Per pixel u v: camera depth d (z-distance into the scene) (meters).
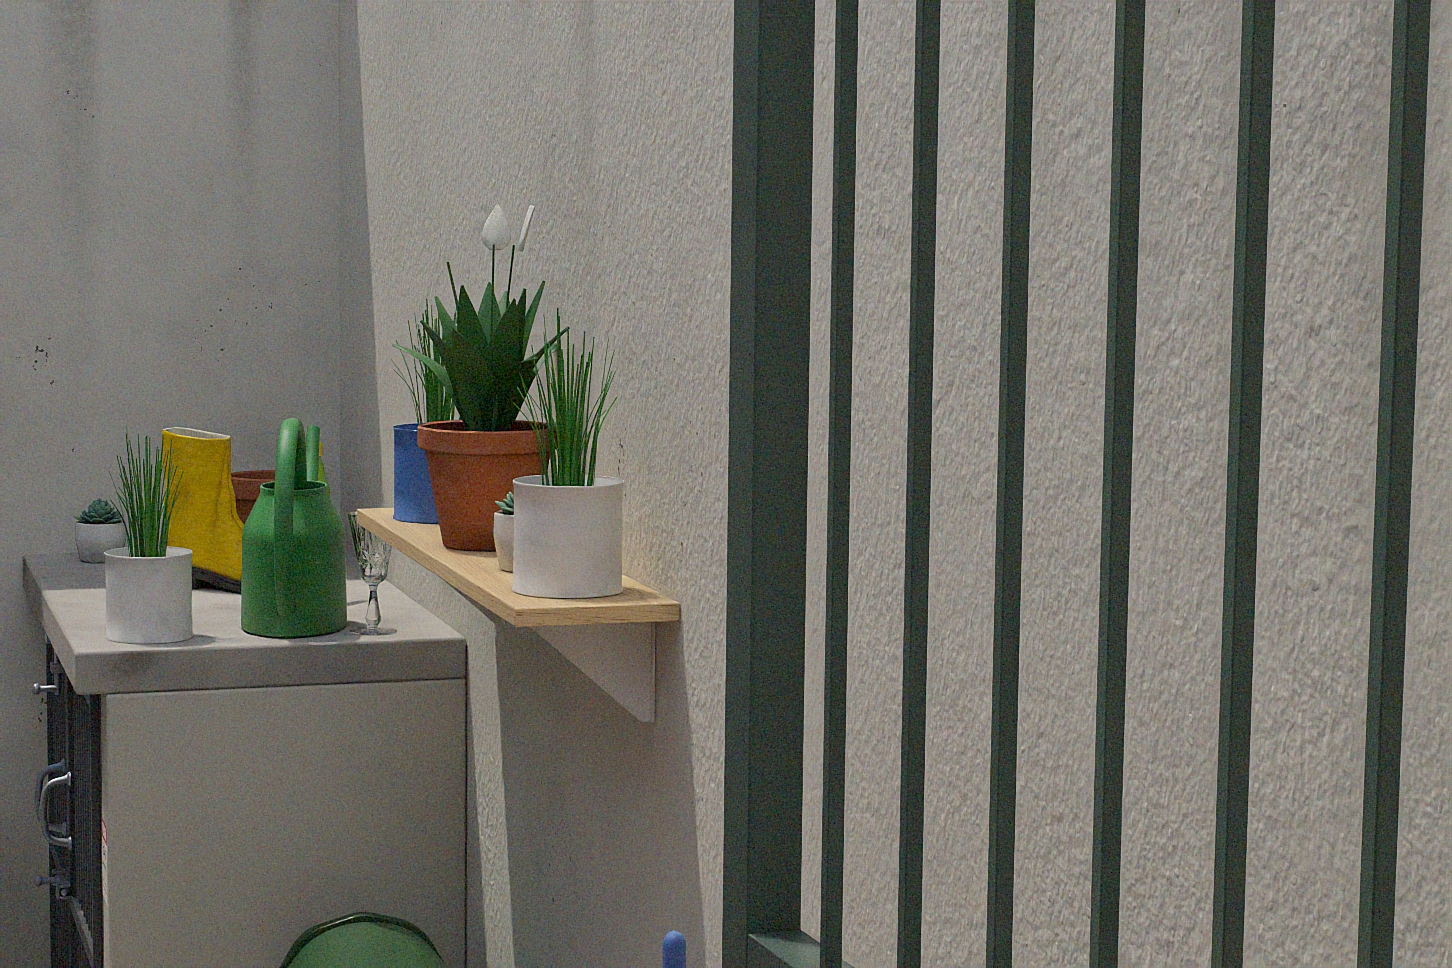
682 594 2.963
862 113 2.423
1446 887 1.575
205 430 4.814
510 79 3.639
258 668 3.867
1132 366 1.228
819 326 2.539
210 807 3.868
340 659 3.901
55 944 4.707
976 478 2.202
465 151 3.899
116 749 3.820
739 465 1.661
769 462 1.642
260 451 4.847
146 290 4.758
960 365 2.228
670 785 3.021
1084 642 2.021
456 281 3.972
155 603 3.855
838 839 1.560
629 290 3.129
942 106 2.251
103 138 4.708
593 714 3.317
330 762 3.913
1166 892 1.906
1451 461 1.561
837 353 1.528
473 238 3.864
